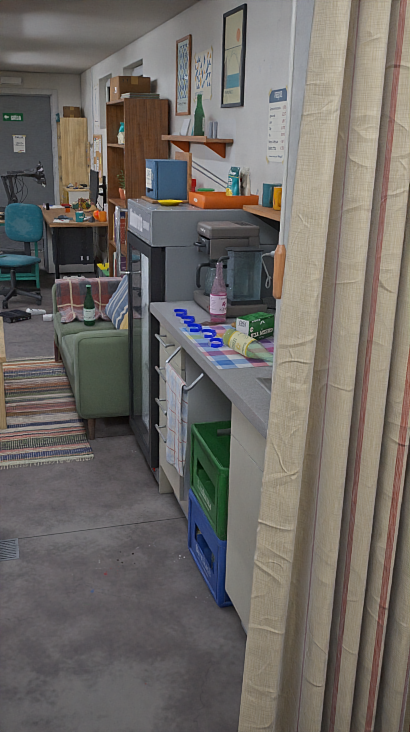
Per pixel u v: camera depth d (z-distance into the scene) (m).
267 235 3.054
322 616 1.369
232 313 2.740
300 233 1.147
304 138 1.112
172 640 2.313
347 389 1.219
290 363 1.209
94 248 8.842
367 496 1.304
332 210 1.222
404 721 1.649
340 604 1.418
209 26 3.880
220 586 2.438
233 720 2.001
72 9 4.376
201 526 2.620
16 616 2.411
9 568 2.675
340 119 1.173
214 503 2.452
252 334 2.417
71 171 8.964
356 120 1.104
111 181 5.603
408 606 1.410
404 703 1.495
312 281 1.150
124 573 2.660
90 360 3.616
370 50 1.060
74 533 2.918
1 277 7.986
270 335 2.497
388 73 1.125
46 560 2.730
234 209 2.983
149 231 2.944
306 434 1.371
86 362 3.614
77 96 9.244
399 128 1.111
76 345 3.593
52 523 2.989
